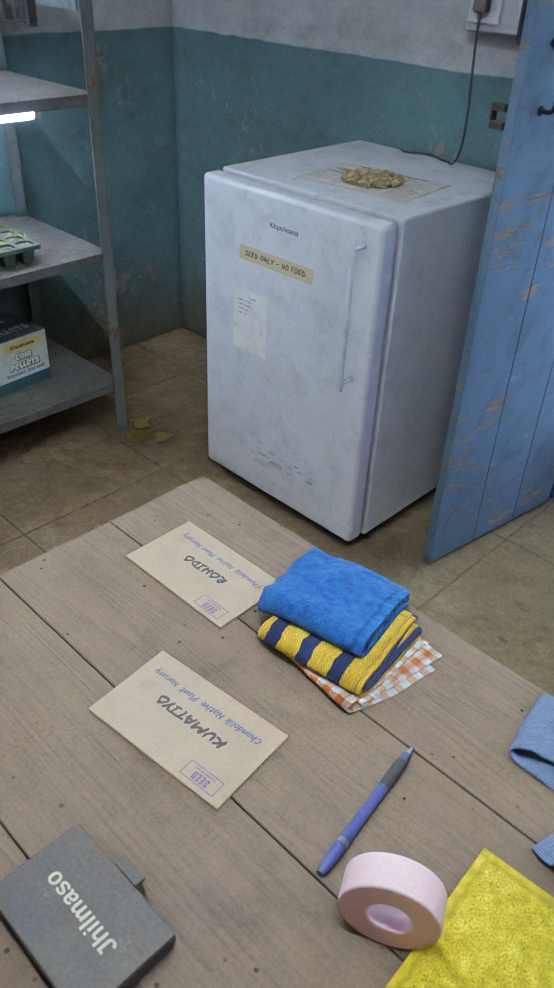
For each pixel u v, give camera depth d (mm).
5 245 2086
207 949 530
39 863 555
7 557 2009
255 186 1791
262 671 730
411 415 1984
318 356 1848
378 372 1788
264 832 600
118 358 2400
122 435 2510
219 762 645
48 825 598
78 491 2254
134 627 770
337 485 1980
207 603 797
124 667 728
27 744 656
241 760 648
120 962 504
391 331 1754
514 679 734
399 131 2157
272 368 1980
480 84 1948
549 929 545
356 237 1633
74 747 655
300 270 1779
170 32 2600
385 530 2158
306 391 1925
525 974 521
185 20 2548
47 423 2553
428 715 696
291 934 540
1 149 2370
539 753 652
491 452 1951
